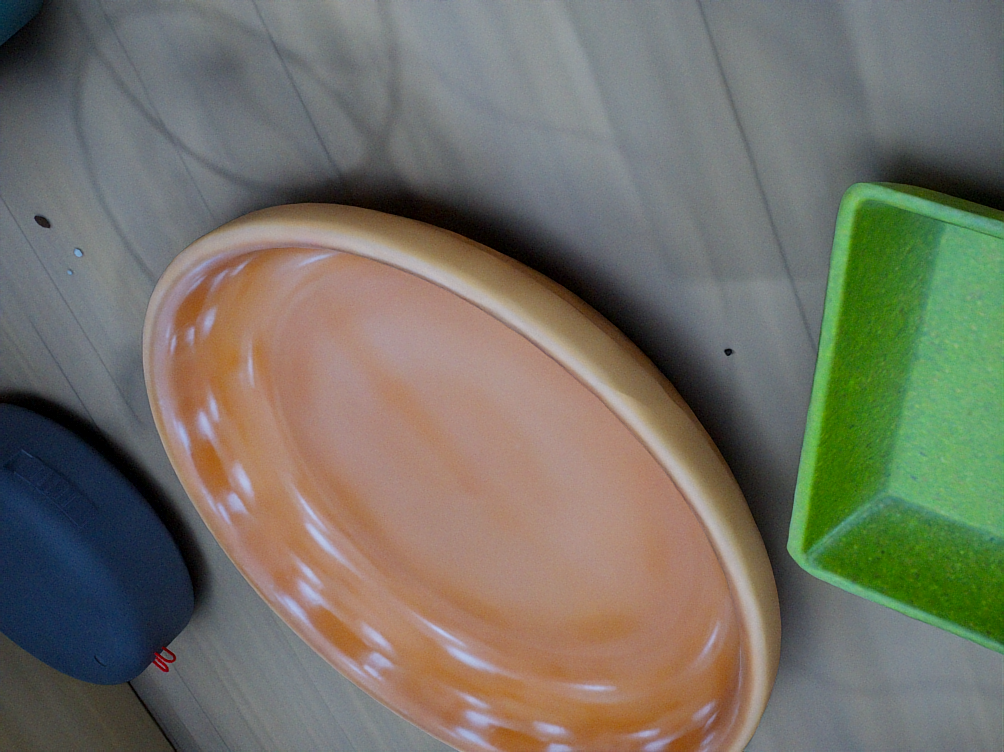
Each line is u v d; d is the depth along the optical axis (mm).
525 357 291
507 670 365
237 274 314
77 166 352
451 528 340
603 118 254
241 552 369
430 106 275
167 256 355
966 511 256
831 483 254
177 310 317
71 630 437
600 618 332
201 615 473
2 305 417
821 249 245
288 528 373
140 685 541
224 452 360
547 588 334
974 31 207
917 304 232
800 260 249
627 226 266
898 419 250
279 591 373
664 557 306
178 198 338
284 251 304
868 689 310
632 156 255
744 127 239
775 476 286
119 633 421
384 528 359
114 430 427
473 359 299
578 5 242
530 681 362
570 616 337
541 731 357
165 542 425
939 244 225
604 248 273
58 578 417
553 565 327
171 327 323
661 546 304
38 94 343
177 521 441
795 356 263
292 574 374
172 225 346
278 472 367
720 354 273
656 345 281
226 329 335
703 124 243
